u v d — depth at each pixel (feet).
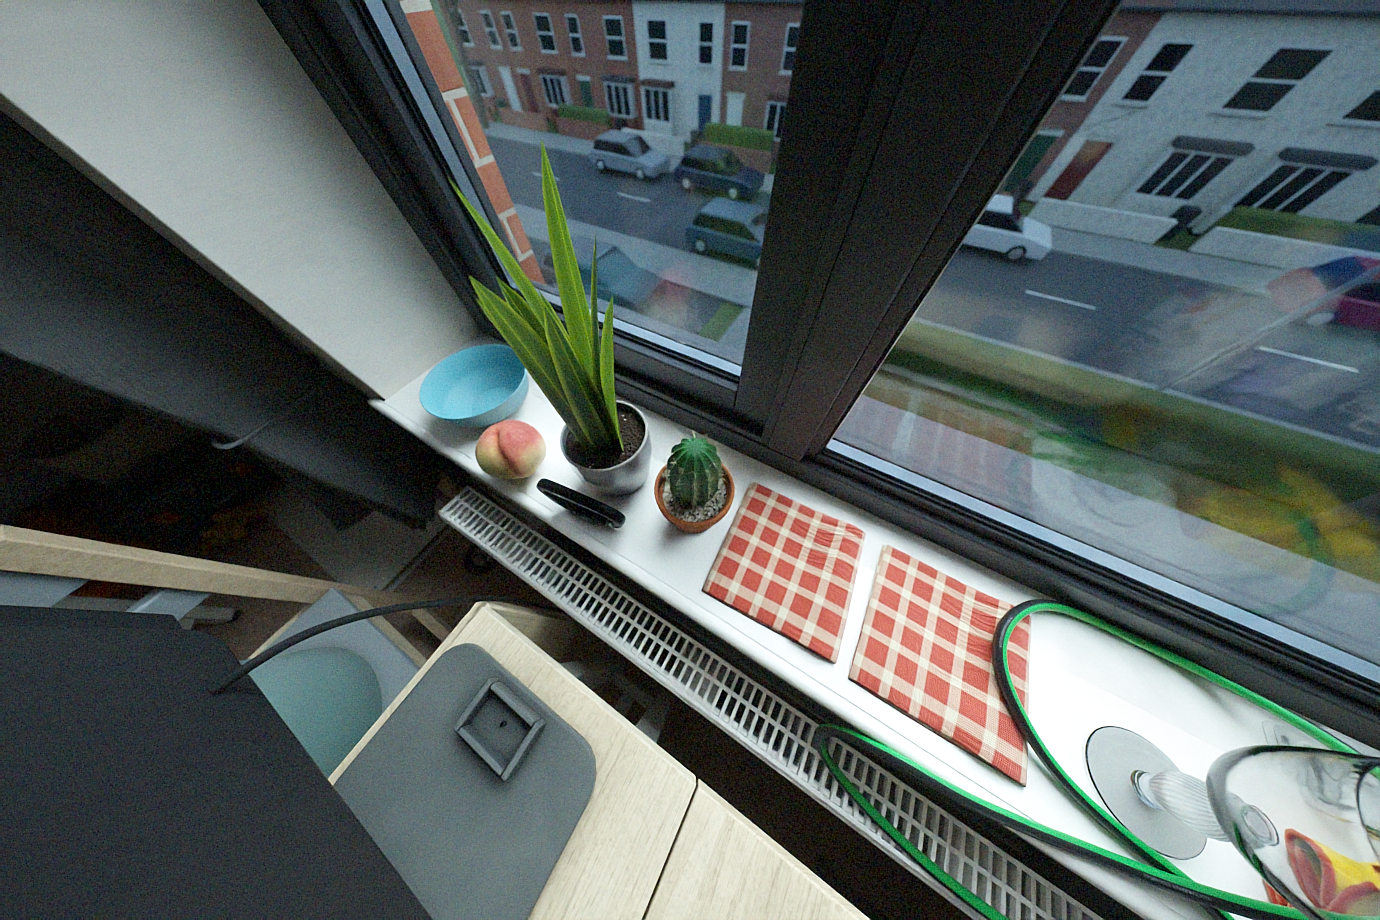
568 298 0.870
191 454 3.736
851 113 0.579
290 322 1.350
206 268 1.396
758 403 1.299
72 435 3.799
